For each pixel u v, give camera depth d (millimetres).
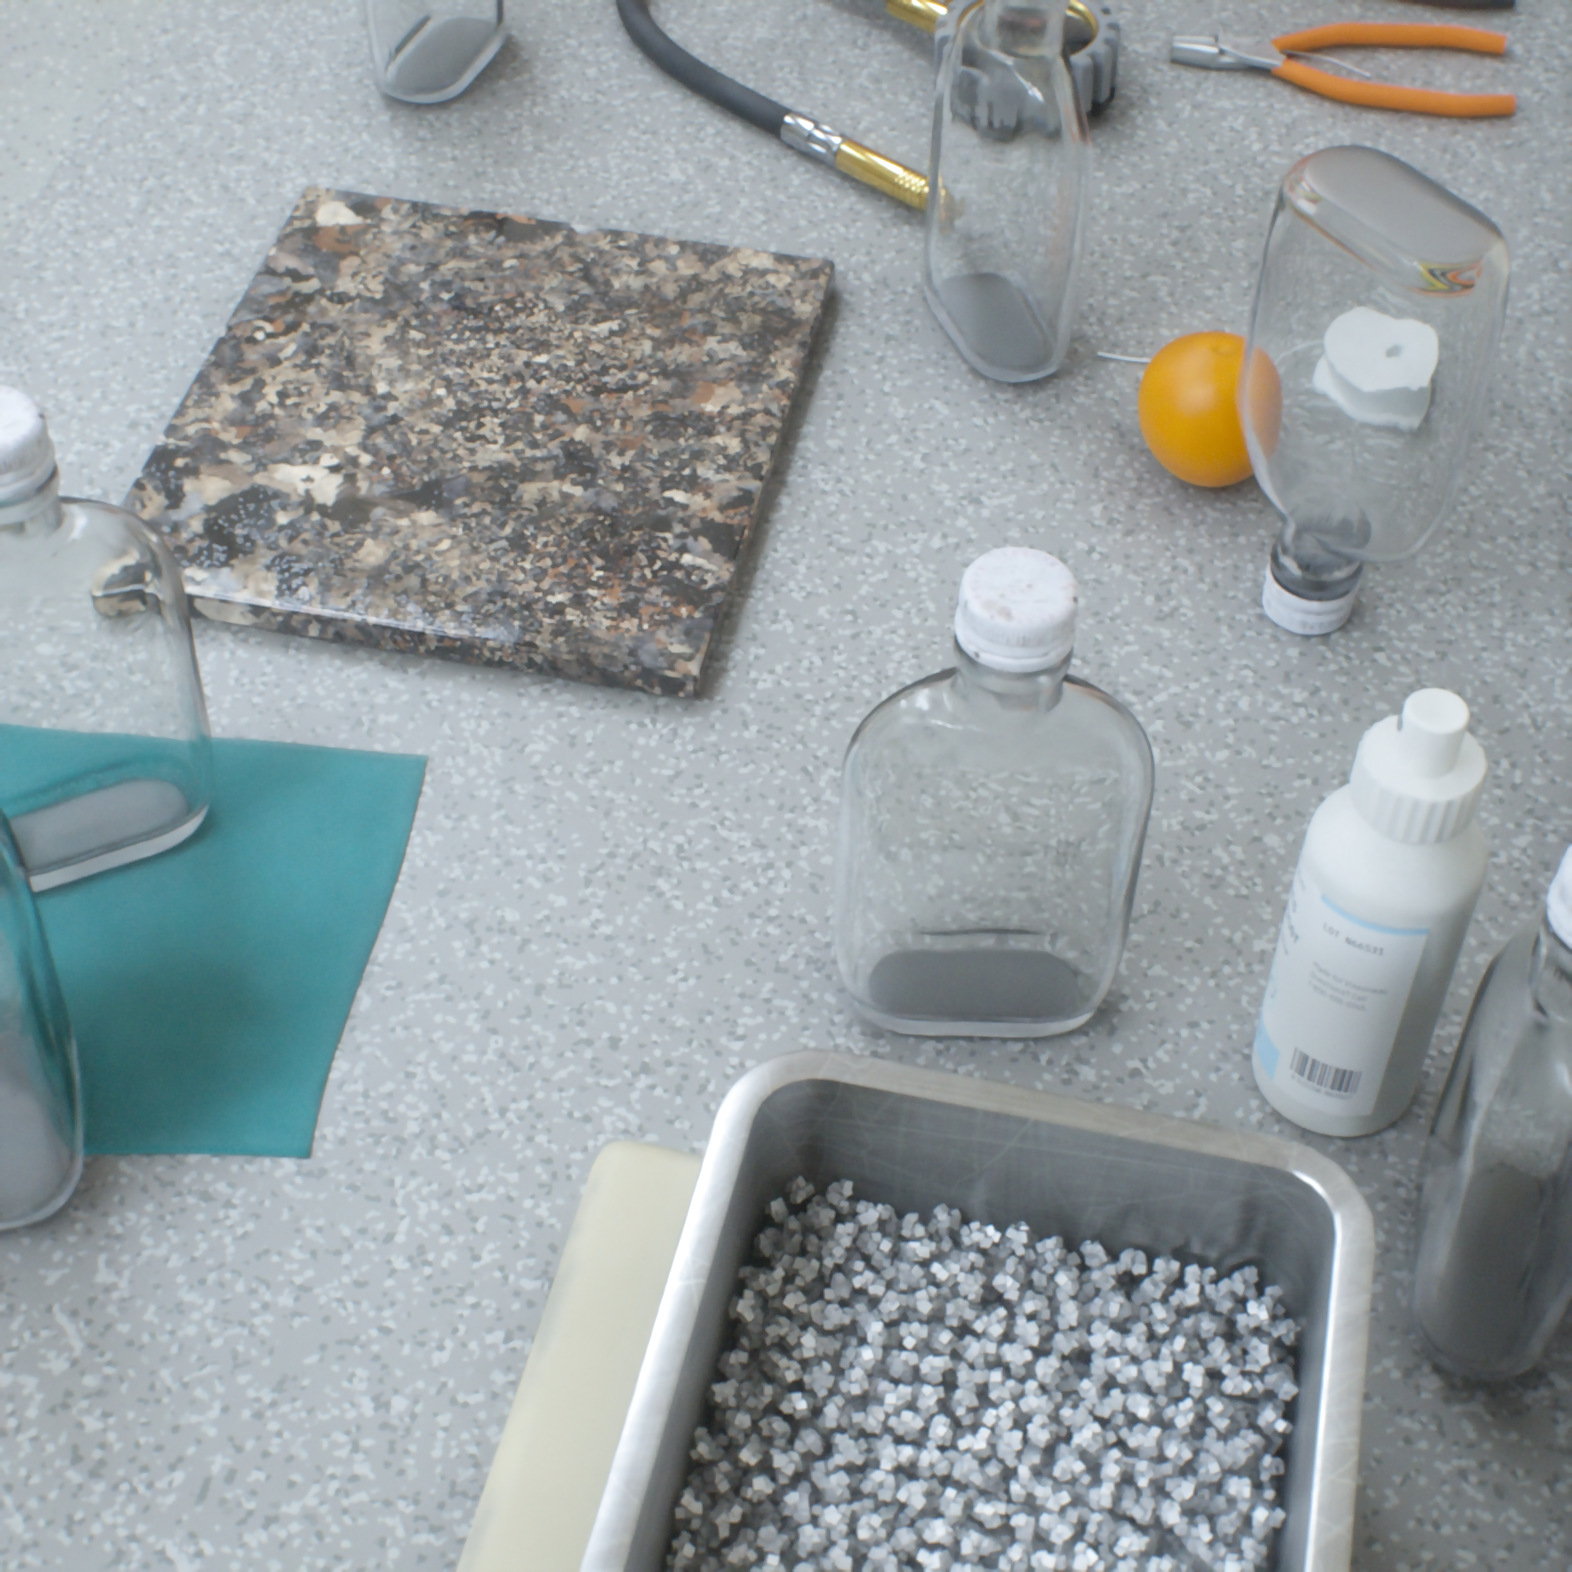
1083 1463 558
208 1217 673
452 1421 635
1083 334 935
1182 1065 713
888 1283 582
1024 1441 568
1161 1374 562
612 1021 719
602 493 852
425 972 729
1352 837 631
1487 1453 635
